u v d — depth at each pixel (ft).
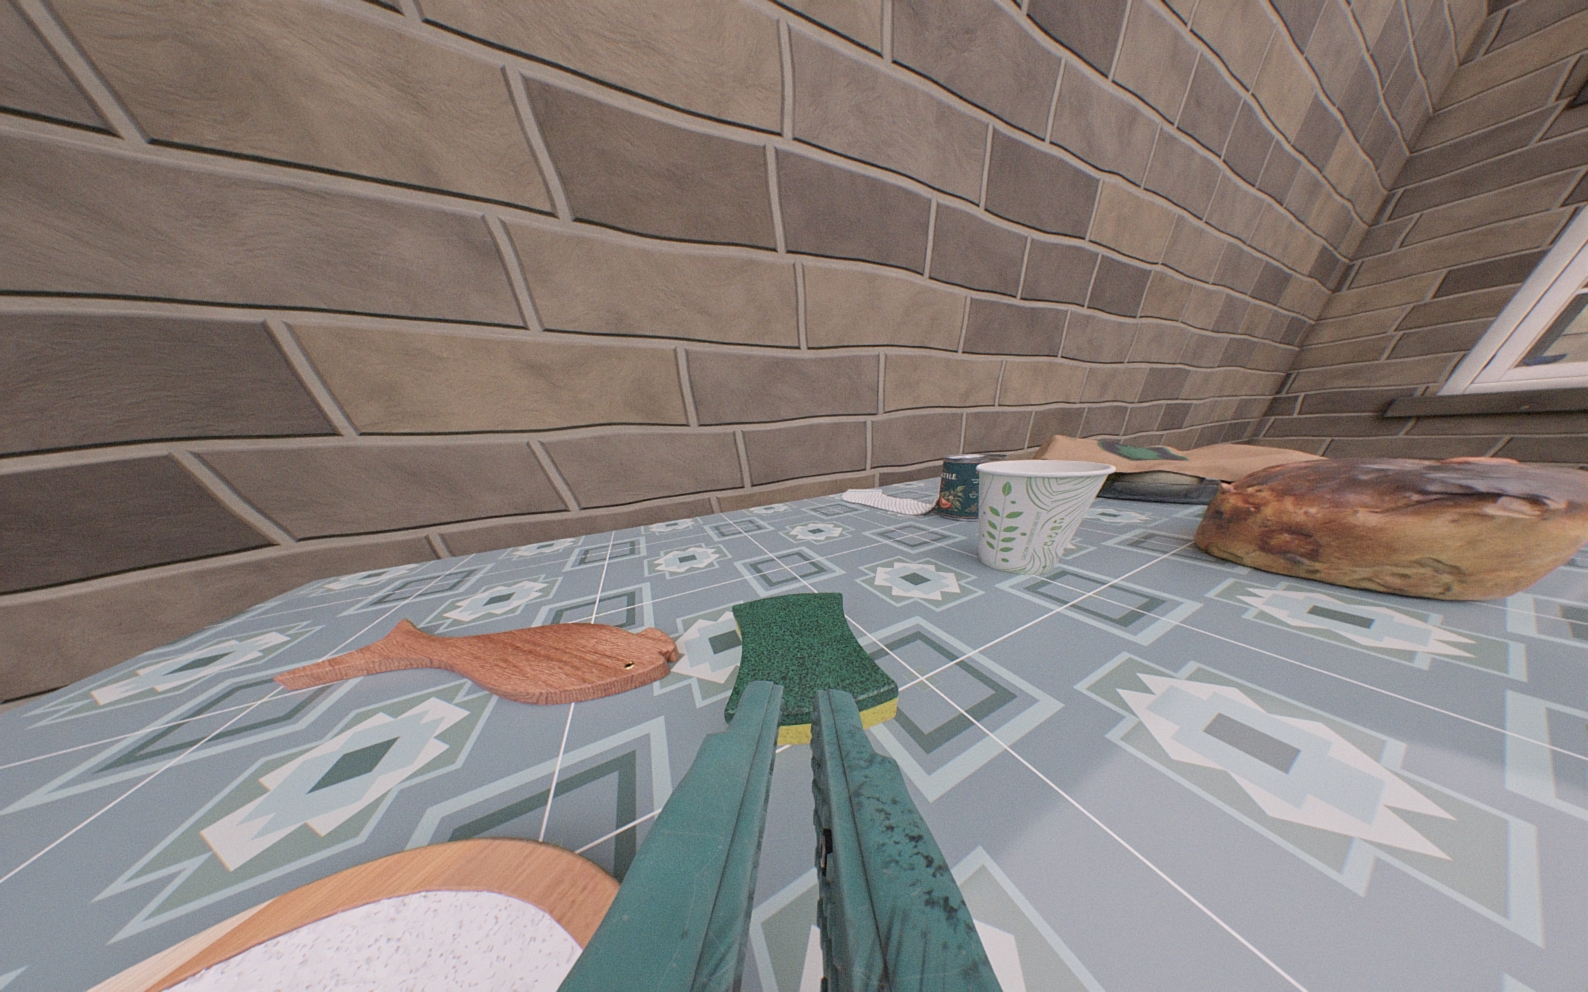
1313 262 4.173
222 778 0.411
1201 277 3.137
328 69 0.861
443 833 0.334
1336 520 0.626
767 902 0.269
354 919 0.245
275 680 0.594
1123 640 0.545
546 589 0.900
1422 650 0.481
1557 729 0.360
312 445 1.095
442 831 0.336
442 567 1.138
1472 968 0.216
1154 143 2.225
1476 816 0.292
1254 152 2.753
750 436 1.758
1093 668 0.490
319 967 0.223
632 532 1.418
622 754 0.406
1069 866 0.278
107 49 0.740
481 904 0.248
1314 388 5.256
